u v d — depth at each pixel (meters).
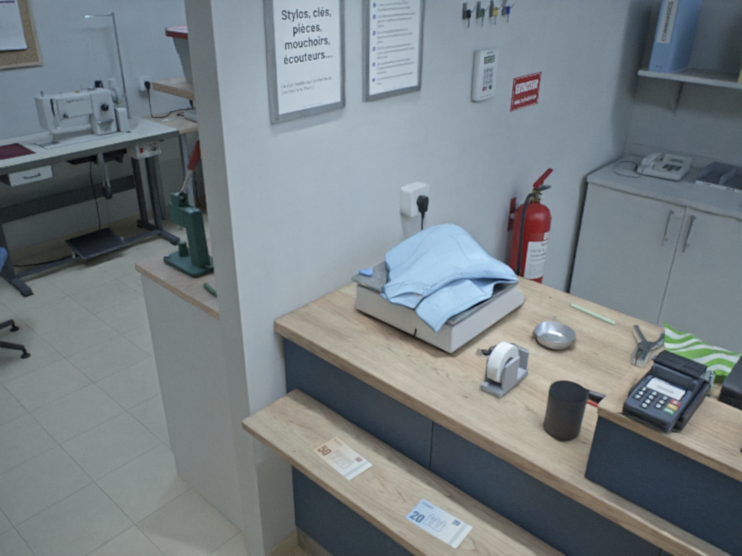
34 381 3.013
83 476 2.480
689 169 3.045
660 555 1.212
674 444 1.078
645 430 1.107
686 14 2.752
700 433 1.090
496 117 2.294
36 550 2.173
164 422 2.768
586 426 1.383
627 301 3.076
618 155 3.281
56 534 2.234
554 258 3.087
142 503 2.365
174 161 4.794
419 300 1.614
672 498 1.130
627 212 2.927
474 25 2.024
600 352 1.638
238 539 2.227
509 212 2.593
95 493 2.404
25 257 4.188
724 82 2.639
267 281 1.707
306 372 1.793
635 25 2.931
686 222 2.763
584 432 1.366
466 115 2.150
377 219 1.972
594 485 1.231
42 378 3.035
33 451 2.598
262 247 1.655
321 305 1.835
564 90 2.615
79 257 4.078
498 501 1.438
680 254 2.827
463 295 1.627
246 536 2.139
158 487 2.436
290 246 1.729
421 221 2.051
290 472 2.055
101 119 3.899
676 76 2.756
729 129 2.957
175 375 2.186
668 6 2.690
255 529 2.070
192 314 1.947
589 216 3.061
